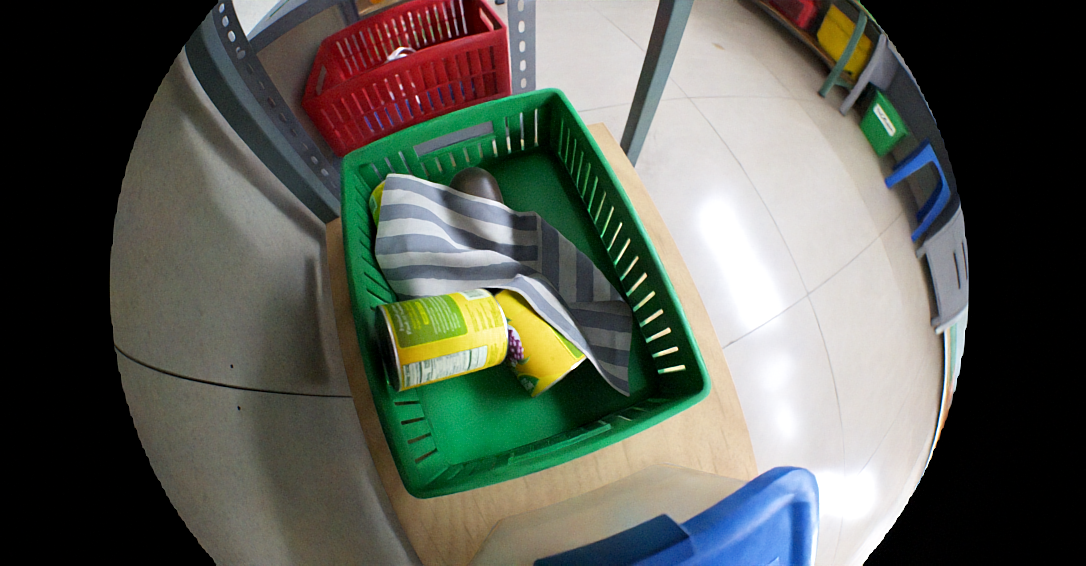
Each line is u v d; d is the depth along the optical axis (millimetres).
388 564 270
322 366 376
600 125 503
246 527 109
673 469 296
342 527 243
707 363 390
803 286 590
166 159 109
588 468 353
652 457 355
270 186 336
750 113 753
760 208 647
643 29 874
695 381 275
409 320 250
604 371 344
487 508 336
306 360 341
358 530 267
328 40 466
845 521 373
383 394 264
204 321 172
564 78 758
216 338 185
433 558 307
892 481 362
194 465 91
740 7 1121
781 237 626
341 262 430
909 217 699
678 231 623
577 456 242
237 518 106
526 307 326
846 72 750
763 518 129
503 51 455
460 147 403
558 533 238
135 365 57
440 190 395
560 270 411
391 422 255
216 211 211
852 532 340
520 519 305
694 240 618
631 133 537
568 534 229
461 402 366
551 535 238
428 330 254
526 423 359
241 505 122
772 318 570
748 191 660
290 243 376
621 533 159
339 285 420
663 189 652
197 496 72
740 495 143
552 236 414
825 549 351
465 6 546
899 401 472
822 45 796
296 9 177
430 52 405
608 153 485
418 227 350
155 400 74
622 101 733
